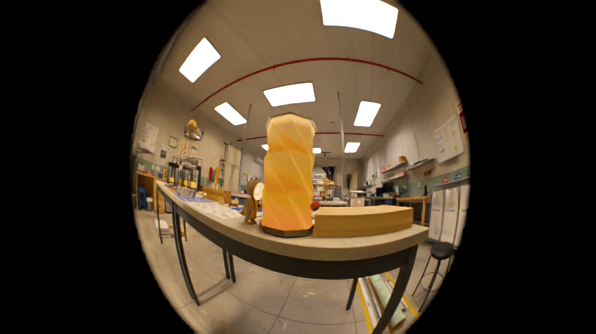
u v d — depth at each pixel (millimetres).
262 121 4166
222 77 2018
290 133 315
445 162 871
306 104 3264
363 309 539
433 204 996
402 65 1255
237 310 504
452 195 499
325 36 1347
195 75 1565
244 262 1302
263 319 503
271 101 3095
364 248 200
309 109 3479
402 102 2222
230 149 2839
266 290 873
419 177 1826
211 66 1598
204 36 844
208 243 1424
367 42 1215
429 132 1333
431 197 1118
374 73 1811
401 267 195
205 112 3128
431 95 982
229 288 724
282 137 305
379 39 1042
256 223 354
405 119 2302
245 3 632
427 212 1379
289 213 288
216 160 4118
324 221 281
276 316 564
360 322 411
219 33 971
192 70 1384
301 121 318
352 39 1273
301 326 482
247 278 987
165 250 542
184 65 1109
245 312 518
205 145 3486
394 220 238
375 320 359
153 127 1104
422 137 1629
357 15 789
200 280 602
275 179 307
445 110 657
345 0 607
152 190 1173
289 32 1317
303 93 2793
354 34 1165
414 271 640
